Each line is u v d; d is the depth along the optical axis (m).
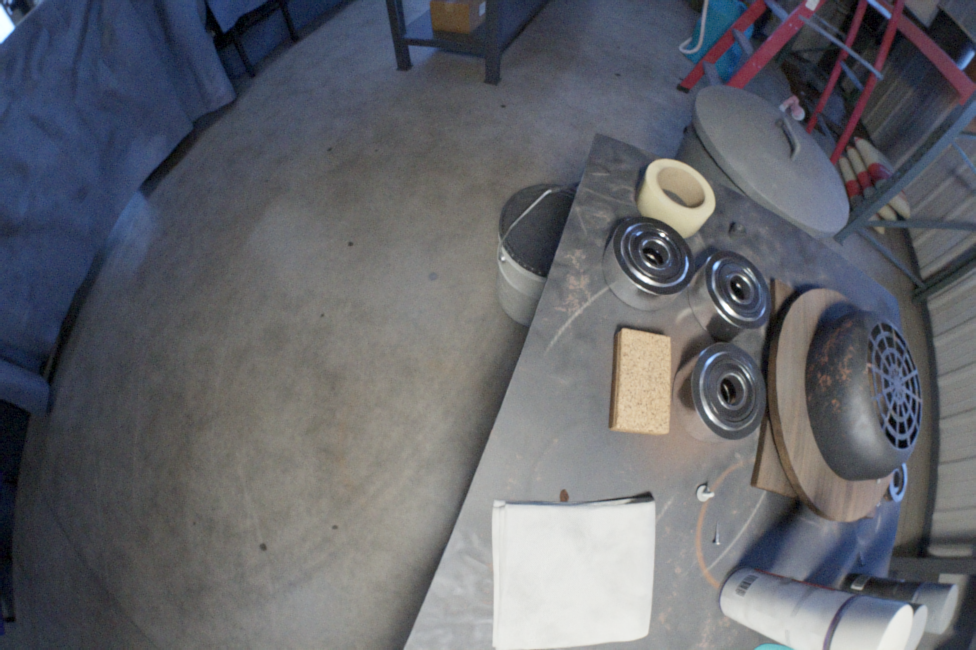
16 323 0.872
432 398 1.249
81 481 1.044
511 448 0.371
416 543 1.086
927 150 0.714
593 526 0.337
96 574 0.887
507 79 1.862
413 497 1.138
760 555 0.320
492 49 1.615
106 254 1.498
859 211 1.312
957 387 0.977
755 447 0.366
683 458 0.365
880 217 1.525
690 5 2.632
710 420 0.333
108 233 1.416
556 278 0.436
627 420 0.352
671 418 0.381
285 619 0.962
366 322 1.340
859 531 0.312
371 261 1.427
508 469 0.364
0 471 0.797
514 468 0.365
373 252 1.441
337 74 1.929
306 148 1.673
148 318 1.347
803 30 2.181
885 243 1.591
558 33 2.119
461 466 1.174
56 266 1.105
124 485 1.072
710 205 0.426
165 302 1.374
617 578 0.317
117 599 0.865
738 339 0.406
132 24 0.856
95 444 1.119
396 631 0.976
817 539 0.318
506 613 0.306
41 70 0.501
